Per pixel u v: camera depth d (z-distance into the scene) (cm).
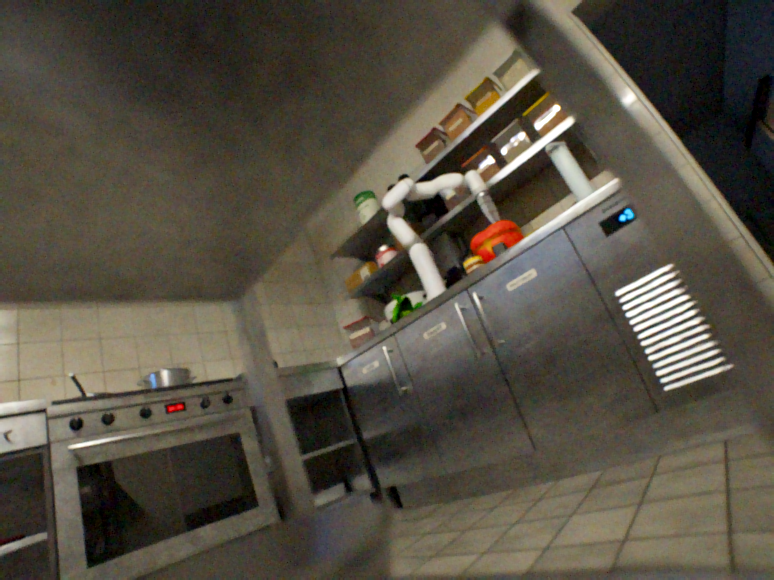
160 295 53.9
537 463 151.0
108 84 24.7
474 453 160.7
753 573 53.7
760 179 481.0
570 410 132.6
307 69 29.9
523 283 145.8
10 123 24.4
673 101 440.7
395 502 206.4
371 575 23.9
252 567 39.3
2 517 145.8
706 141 523.0
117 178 32.5
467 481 174.7
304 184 43.5
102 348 204.9
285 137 36.0
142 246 42.6
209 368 242.9
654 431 121.0
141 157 31.6
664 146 163.7
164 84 26.5
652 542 71.6
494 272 154.6
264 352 68.4
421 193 198.3
